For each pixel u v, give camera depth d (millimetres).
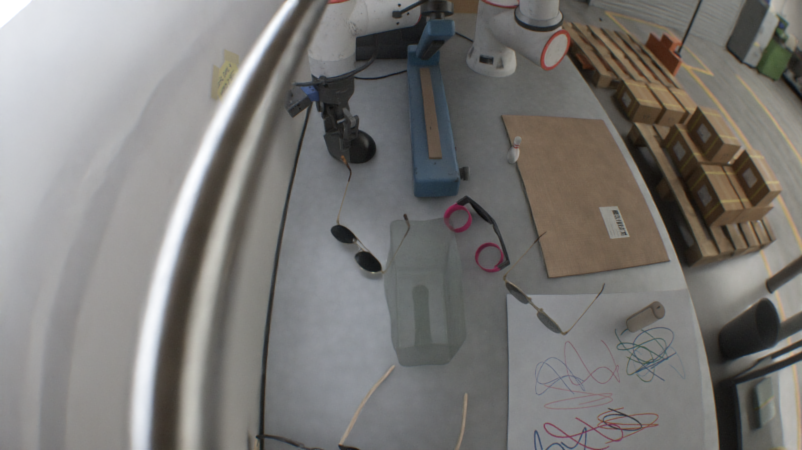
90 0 127
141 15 196
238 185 86
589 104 822
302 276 539
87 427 112
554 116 782
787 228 1486
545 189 641
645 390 409
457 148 708
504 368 454
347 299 518
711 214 1336
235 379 363
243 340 408
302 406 416
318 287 528
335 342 477
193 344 58
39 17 82
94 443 112
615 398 409
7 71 69
